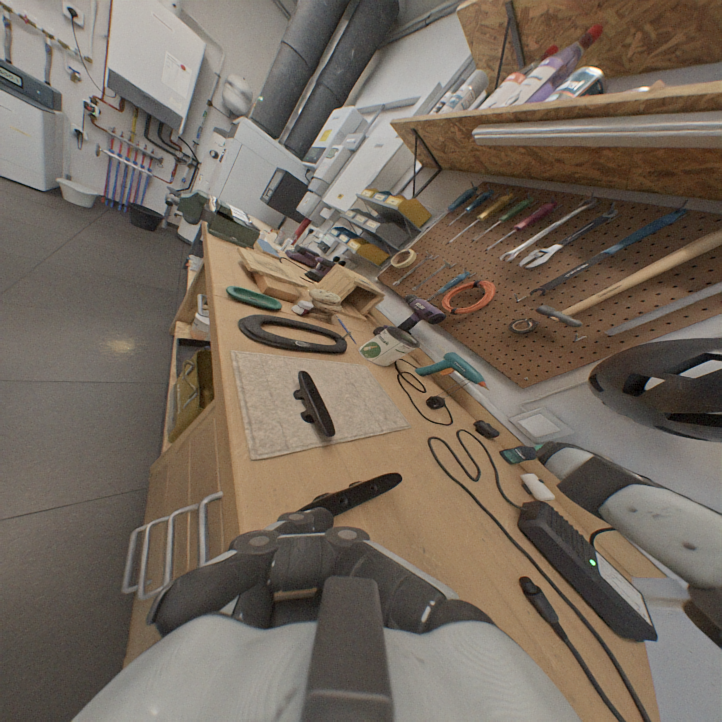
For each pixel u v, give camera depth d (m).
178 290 1.761
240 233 0.829
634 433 0.448
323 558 0.102
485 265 0.698
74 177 2.188
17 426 0.710
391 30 1.470
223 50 1.790
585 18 0.530
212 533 0.310
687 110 0.347
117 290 1.422
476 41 0.705
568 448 0.106
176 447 0.600
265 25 1.772
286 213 1.711
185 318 1.265
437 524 0.282
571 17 0.541
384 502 0.269
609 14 0.503
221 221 0.777
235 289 0.502
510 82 0.602
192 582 0.080
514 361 0.591
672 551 0.059
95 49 1.661
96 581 0.561
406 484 0.309
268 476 0.226
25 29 1.531
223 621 0.062
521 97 0.557
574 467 0.095
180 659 0.052
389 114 1.286
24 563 0.532
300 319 0.580
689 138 0.347
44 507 0.611
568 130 0.453
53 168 1.930
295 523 0.149
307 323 0.542
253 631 0.061
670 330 0.430
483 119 0.581
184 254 2.344
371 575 0.090
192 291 1.128
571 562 0.308
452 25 1.085
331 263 0.948
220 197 1.757
